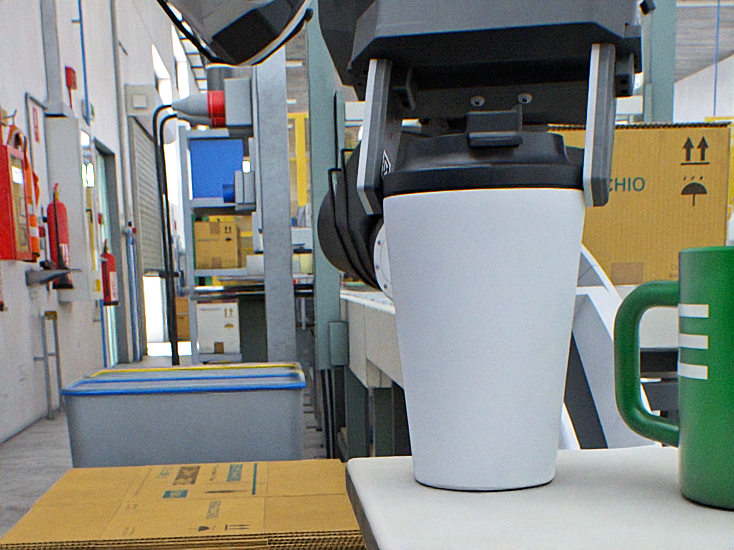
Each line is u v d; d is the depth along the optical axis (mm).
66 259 7940
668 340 1645
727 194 1765
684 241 1776
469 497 495
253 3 730
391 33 506
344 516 1826
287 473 2235
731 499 449
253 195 3188
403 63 521
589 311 1096
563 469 557
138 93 12906
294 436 2492
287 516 1837
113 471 2316
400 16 507
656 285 493
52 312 7641
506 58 509
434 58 515
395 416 2303
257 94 3222
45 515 1900
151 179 15017
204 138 5681
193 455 2482
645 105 2759
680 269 459
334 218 1251
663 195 1760
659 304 494
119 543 1710
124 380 2695
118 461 2475
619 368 511
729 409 442
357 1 1080
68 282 7909
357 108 2727
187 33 808
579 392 1102
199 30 766
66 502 2005
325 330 2851
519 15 492
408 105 531
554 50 501
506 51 505
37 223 6824
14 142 6685
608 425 1095
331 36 1153
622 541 408
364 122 512
